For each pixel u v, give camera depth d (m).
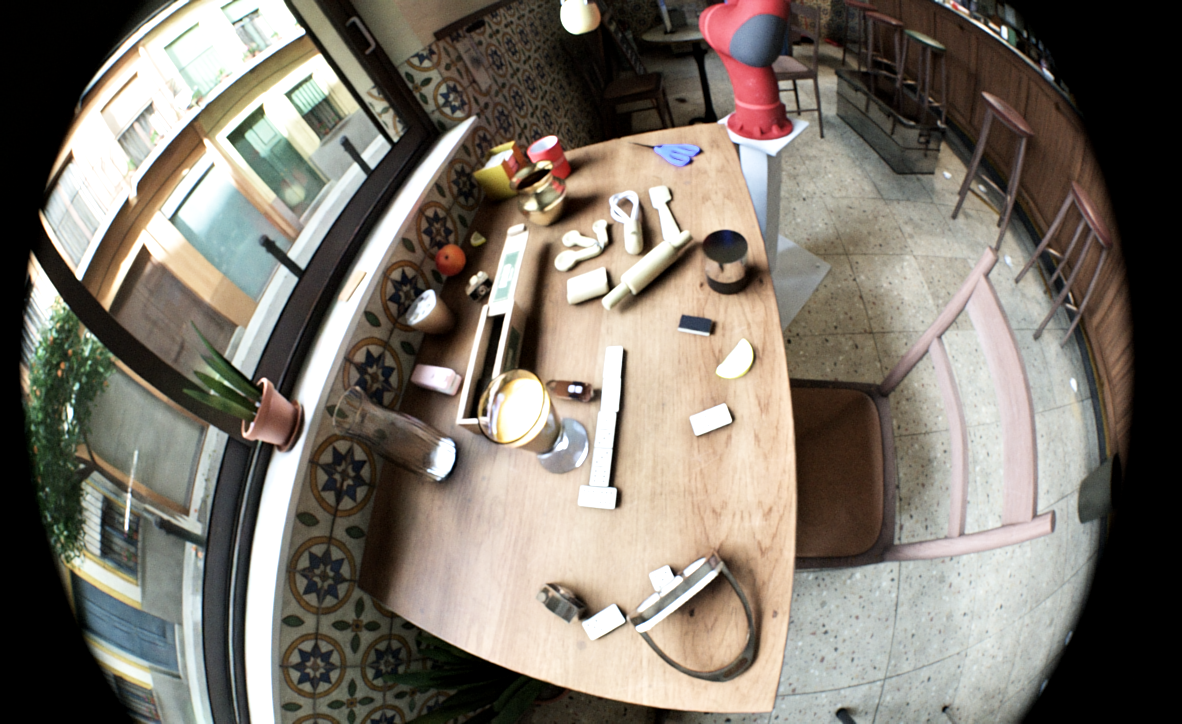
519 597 0.403
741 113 0.769
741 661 0.276
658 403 0.463
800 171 1.511
